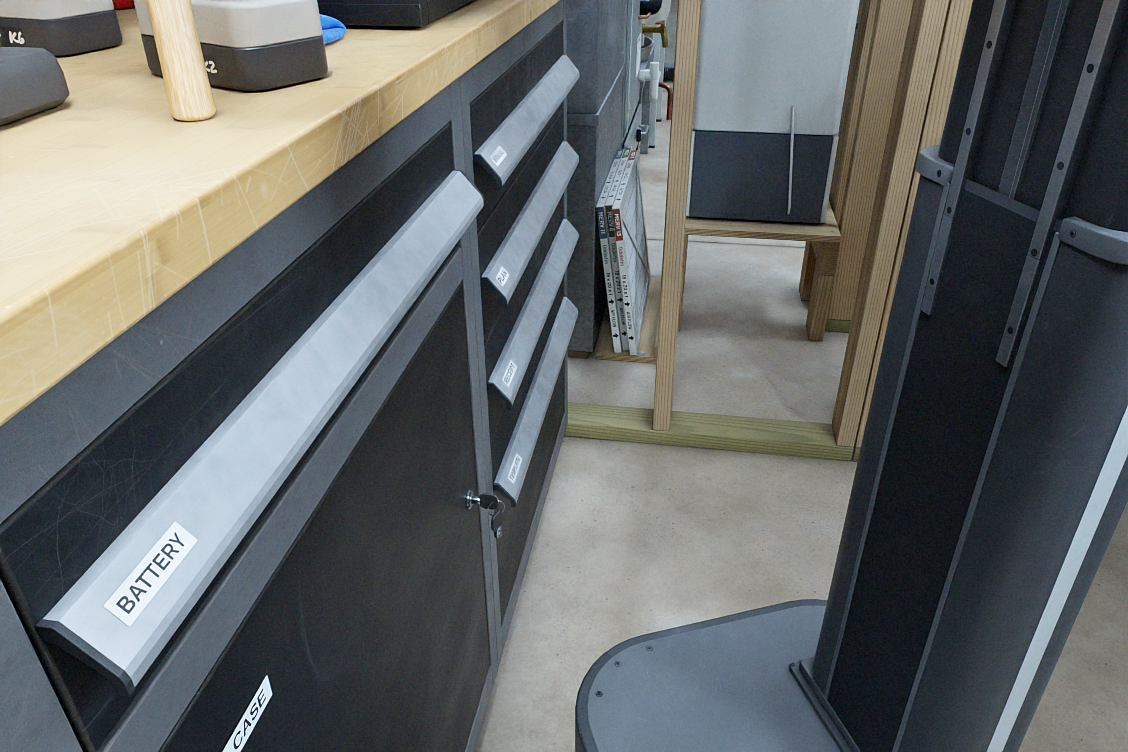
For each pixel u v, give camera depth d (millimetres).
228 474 422
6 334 281
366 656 689
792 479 1743
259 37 549
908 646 788
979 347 642
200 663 439
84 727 355
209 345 425
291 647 548
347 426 609
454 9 885
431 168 757
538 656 1349
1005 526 645
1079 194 542
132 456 372
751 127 2061
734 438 1810
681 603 1446
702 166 2129
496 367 1074
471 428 980
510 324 1152
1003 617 678
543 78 1232
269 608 513
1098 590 1469
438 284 803
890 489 780
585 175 1933
